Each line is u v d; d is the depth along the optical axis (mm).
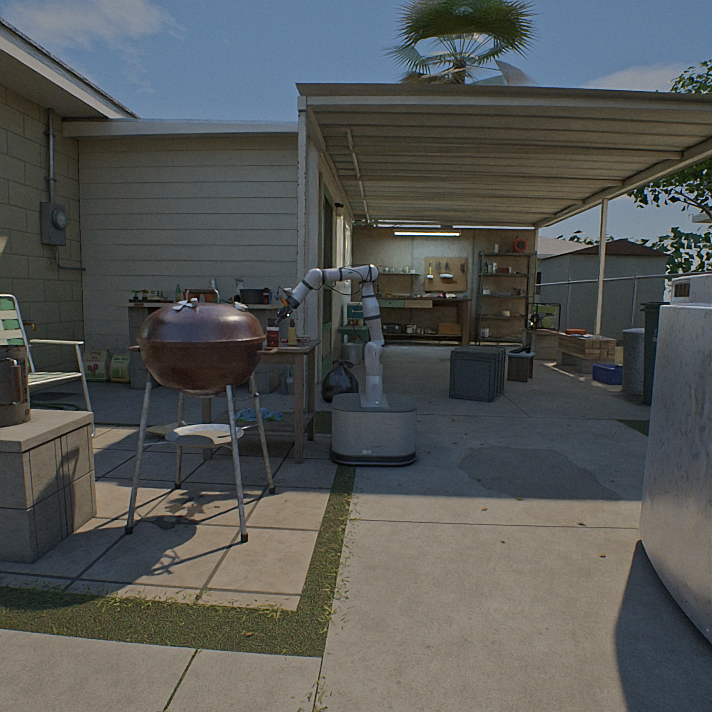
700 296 1357
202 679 1095
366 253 9441
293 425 2669
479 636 1262
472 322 9476
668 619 1320
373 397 2692
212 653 1180
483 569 1586
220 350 1707
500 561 1636
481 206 7758
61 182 4497
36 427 1631
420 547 1727
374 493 2203
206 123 4376
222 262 4775
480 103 3436
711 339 1229
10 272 3901
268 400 4104
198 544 1715
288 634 1260
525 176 5759
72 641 1197
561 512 2022
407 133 4400
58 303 4526
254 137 4618
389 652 1200
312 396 2956
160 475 2360
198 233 4755
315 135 4078
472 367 4235
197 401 4008
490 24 10159
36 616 1285
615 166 5139
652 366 4090
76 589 1412
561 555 1675
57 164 4424
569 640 1243
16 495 1513
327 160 5202
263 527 1861
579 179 5708
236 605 1376
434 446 2917
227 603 1384
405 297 8865
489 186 6357
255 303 4291
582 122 3922
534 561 1636
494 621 1323
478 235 9279
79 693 1034
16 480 1507
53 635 1214
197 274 4797
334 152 4700
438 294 9256
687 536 1300
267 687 1078
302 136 3554
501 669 1143
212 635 1247
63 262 4577
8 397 1596
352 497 2153
